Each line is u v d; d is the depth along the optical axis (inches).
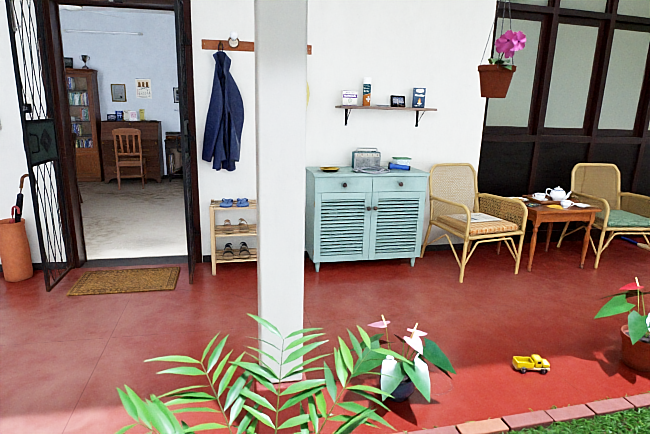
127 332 99.29
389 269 143.21
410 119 147.92
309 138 142.17
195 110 132.35
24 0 115.38
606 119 171.89
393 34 139.24
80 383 80.49
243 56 131.29
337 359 51.22
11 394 76.57
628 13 161.63
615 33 162.87
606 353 95.13
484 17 144.20
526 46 156.44
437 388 82.13
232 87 130.75
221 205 130.48
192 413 73.67
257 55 51.75
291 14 51.08
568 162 171.07
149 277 130.01
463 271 132.67
